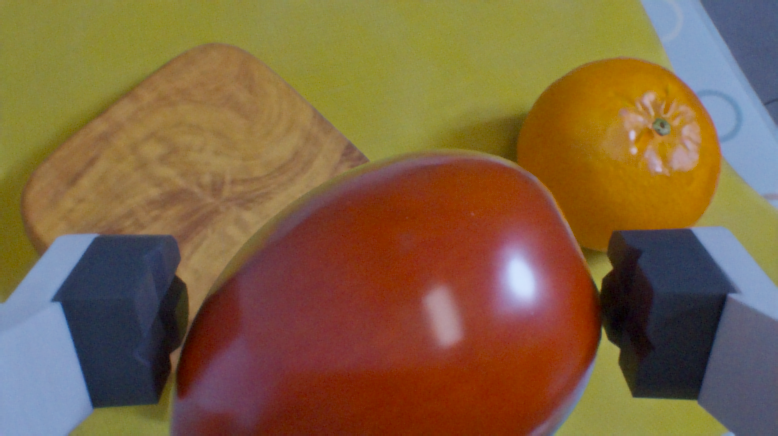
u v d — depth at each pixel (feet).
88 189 0.785
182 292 0.339
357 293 0.262
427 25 0.972
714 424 0.861
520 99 0.957
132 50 0.916
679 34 1.012
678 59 1.001
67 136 0.875
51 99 0.886
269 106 0.835
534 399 0.270
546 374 0.270
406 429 0.257
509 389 0.263
